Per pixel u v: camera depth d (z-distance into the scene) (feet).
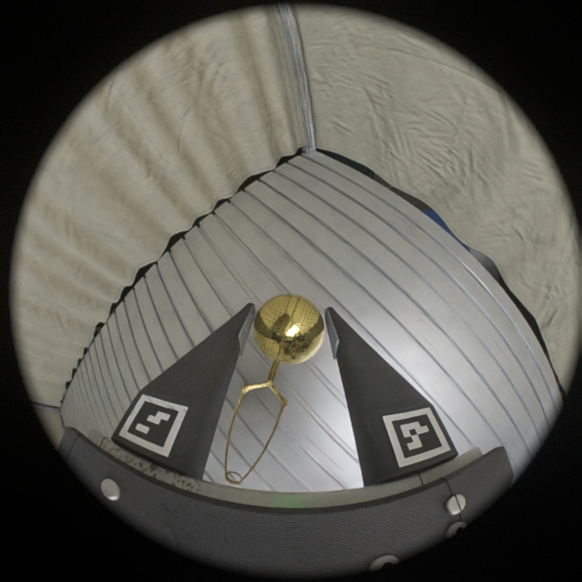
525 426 0.526
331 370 0.985
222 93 0.879
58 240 0.673
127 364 1.160
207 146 1.095
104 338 1.287
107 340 1.272
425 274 1.083
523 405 0.624
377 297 1.084
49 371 0.872
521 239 0.697
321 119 1.344
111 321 1.335
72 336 1.070
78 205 0.690
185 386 0.187
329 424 0.883
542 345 1.298
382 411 0.174
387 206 1.300
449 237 1.143
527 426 0.516
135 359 1.165
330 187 1.437
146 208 1.181
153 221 1.300
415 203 4.700
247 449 0.877
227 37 0.457
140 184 0.987
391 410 0.173
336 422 0.881
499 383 0.743
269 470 0.816
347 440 0.835
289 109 1.280
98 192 0.747
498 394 0.719
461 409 0.763
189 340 1.164
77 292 1.010
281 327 0.353
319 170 1.534
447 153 0.810
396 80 0.630
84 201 0.694
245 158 1.464
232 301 1.207
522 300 0.851
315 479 0.768
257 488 0.772
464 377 0.827
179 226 1.462
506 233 0.791
